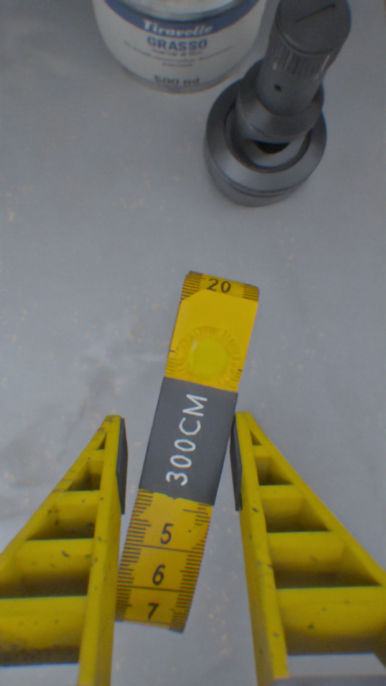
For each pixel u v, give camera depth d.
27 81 0.341
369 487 0.330
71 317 0.331
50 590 0.132
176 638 0.319
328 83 0.348
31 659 0.125
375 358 0.336
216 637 0.320
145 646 0.318
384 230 0.342
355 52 0.350
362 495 0.329
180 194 0.339
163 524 0.148
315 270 0.338
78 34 0.344
